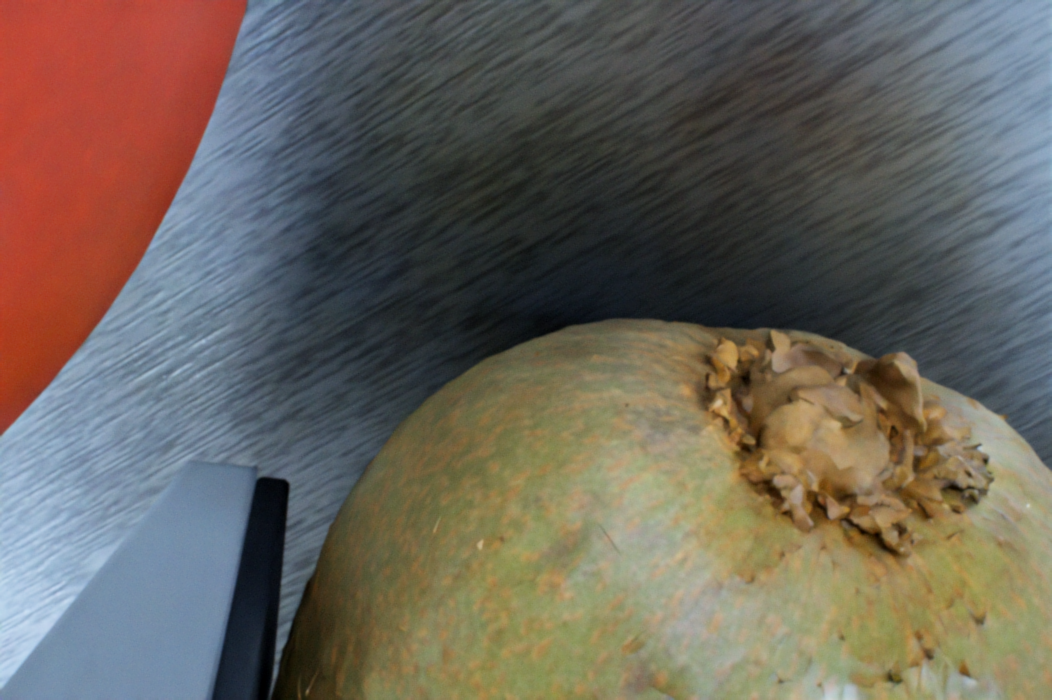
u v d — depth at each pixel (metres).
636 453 0.122
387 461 0.131
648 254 0.142
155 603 0.129
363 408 0.152
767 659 0.118
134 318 0.145
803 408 0.124
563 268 0.143
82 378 0.149
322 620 0.132
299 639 0.135
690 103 0.133
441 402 0.131
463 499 0.124
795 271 0.143
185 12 0.073
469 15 0.128
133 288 0.143
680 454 0.122
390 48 0.129
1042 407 0.153
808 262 0.143
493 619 0.120
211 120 0.133
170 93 0.074
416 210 0.139
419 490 0.127
